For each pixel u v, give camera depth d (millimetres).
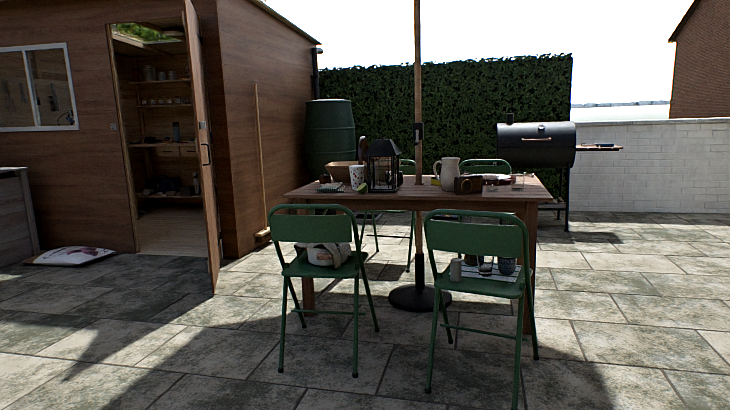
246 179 3993
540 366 2124
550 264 3509
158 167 6458
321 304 2899
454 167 2468
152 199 6447
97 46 3832
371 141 5734
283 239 2029
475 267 2106
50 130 4093
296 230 2002
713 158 4875
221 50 3587
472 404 1865
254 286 3248
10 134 4223
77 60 3904
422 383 2019
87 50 3862
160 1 3620
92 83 3912
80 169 4111
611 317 2597
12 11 3965
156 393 2014
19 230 4001
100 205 4134
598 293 2937
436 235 1821
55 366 2269
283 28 4678
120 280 3466
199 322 2702
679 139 4916
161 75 5956
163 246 4345
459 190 2369
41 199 4281
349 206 2545
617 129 5038
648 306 2726
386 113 5638
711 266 3364
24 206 4041
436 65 5377
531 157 4432
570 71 5057
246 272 3559
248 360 2259
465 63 5320
